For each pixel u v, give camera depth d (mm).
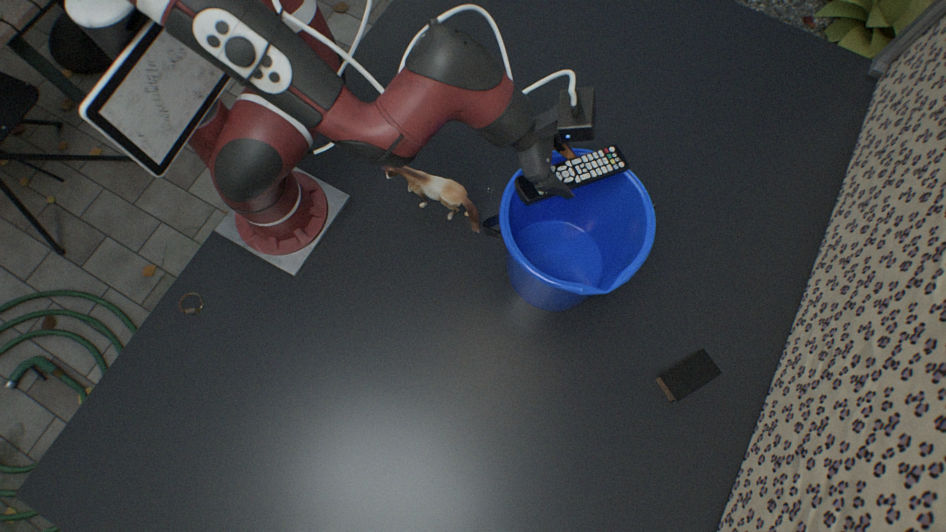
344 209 1165
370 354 1061
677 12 1349
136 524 957
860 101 1263
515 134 683
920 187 883
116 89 606
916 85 1075
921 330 712
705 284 1111
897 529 587
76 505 967
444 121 644
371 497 975
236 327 1078
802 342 1006
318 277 1113
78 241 1897
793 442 869
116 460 993
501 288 1107
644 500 975
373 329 1078
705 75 1285
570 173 817
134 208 1940
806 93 1270
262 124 780
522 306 1094
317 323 1081
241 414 1022
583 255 1124
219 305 1093
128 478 983
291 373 1048
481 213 1162
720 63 1297
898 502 605
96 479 982
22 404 1709
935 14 1122
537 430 1015
